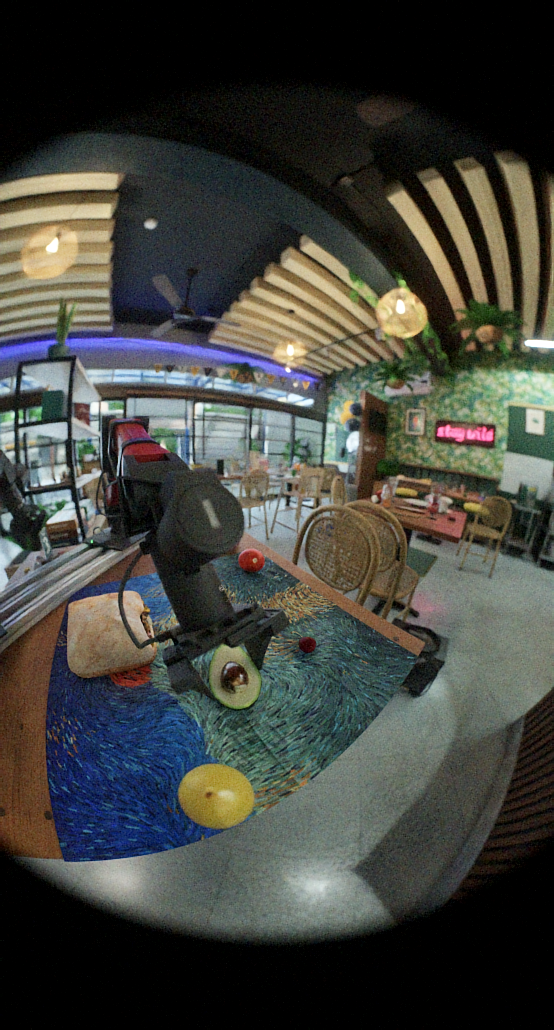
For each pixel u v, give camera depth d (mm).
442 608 1225
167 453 232
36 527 377
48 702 109
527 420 1637
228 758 124
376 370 3662
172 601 169
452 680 662
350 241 719
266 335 2602
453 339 2000
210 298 1937
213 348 3052
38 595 271
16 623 174
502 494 2207
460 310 882
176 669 138
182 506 128
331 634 311
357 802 253
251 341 2790
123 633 221
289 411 4292
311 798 296
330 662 257
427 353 2105
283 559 572
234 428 6711
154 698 179
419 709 575
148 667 222
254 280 1522
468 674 657
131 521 176
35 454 3352
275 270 1302
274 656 270
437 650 606
